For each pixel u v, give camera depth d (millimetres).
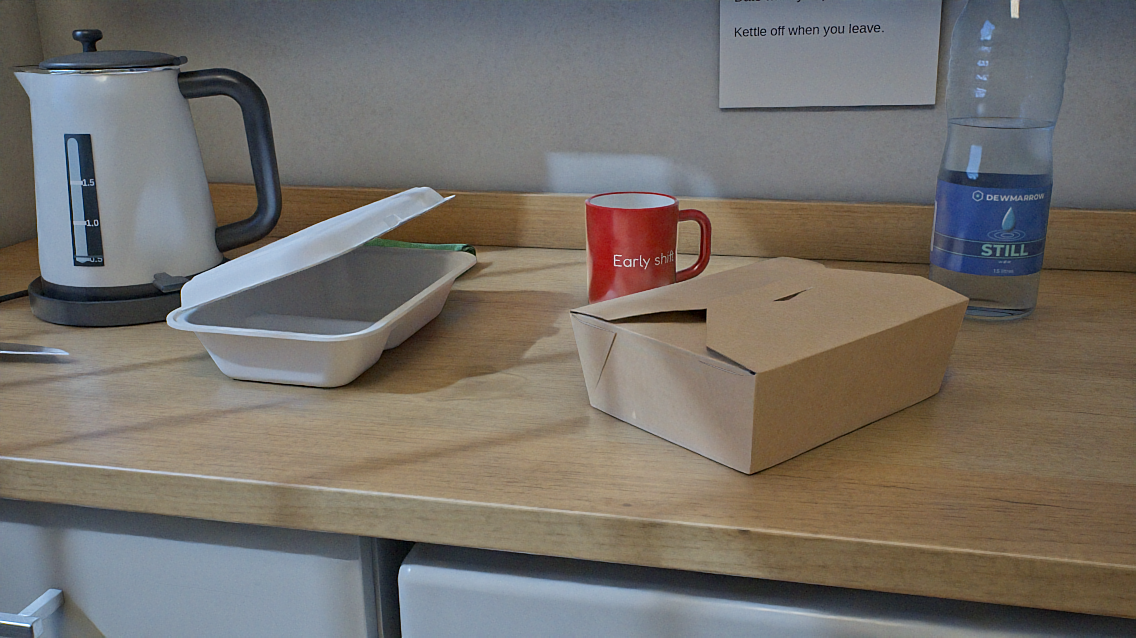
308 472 612
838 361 615
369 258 932
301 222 1196
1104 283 980
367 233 746
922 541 527
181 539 652
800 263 758
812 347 603
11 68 889
